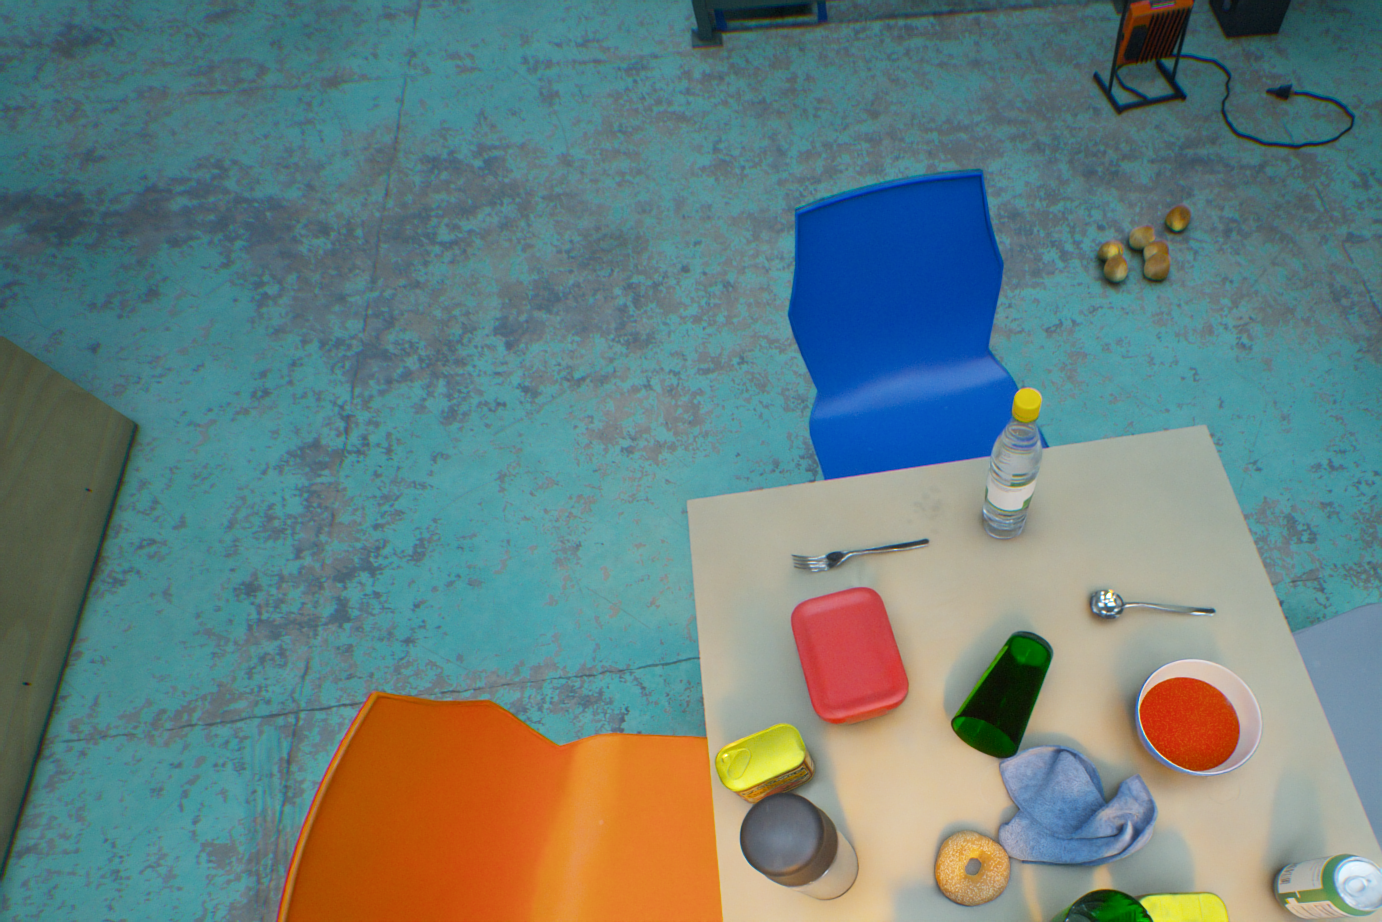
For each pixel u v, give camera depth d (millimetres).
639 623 1665
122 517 1760
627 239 2117
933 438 1305
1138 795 746
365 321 1995
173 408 1881
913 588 858
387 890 777
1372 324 2015
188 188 2183
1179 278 2074
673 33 2480
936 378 1320
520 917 962
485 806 921
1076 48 2464
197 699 1591
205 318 1995
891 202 1051
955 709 803
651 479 1810
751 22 2505
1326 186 2220
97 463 1744
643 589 1697
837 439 1281
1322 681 1127
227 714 1579
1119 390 1923
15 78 2368
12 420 1579
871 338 1234
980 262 1159
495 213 2153
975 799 766
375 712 745
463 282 2050
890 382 1306
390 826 783
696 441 1854
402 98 2344
